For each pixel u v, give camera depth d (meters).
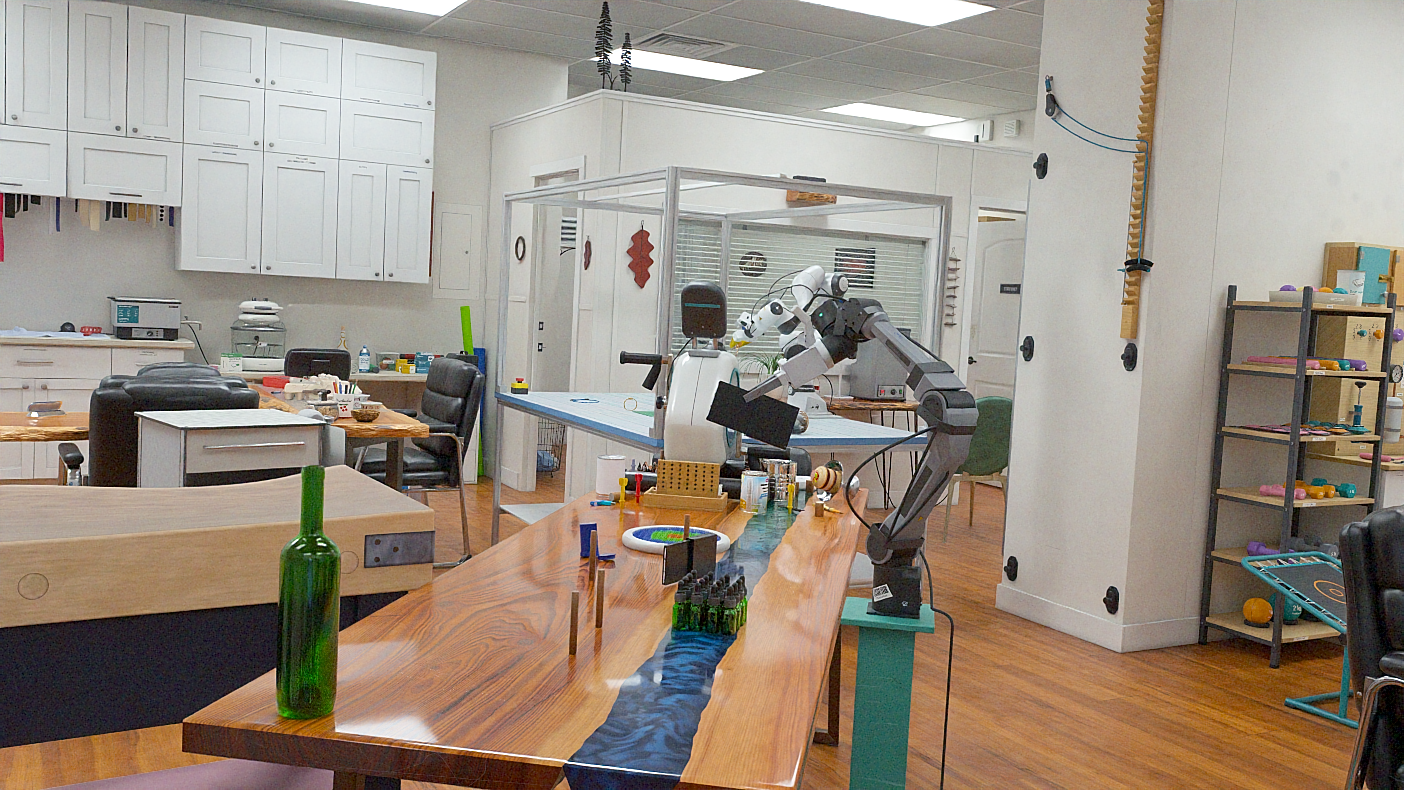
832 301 2.286
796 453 4.305
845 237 7.747
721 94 9.928
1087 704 4.162
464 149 8.451
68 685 2.048
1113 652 4.833
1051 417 5.185
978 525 7.564
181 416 3.769
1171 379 4.842
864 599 2.267
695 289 3.455
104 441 4.022
